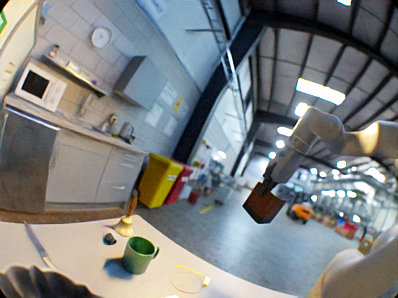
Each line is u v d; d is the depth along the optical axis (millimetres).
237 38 3878
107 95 1524
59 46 723
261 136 19415
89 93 1305
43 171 732
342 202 12001
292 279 1432
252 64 6646
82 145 1071
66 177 986
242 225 3617
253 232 3331
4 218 294
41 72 570
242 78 6028
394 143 117
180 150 3654
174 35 2073
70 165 1004
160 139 2980
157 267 372
